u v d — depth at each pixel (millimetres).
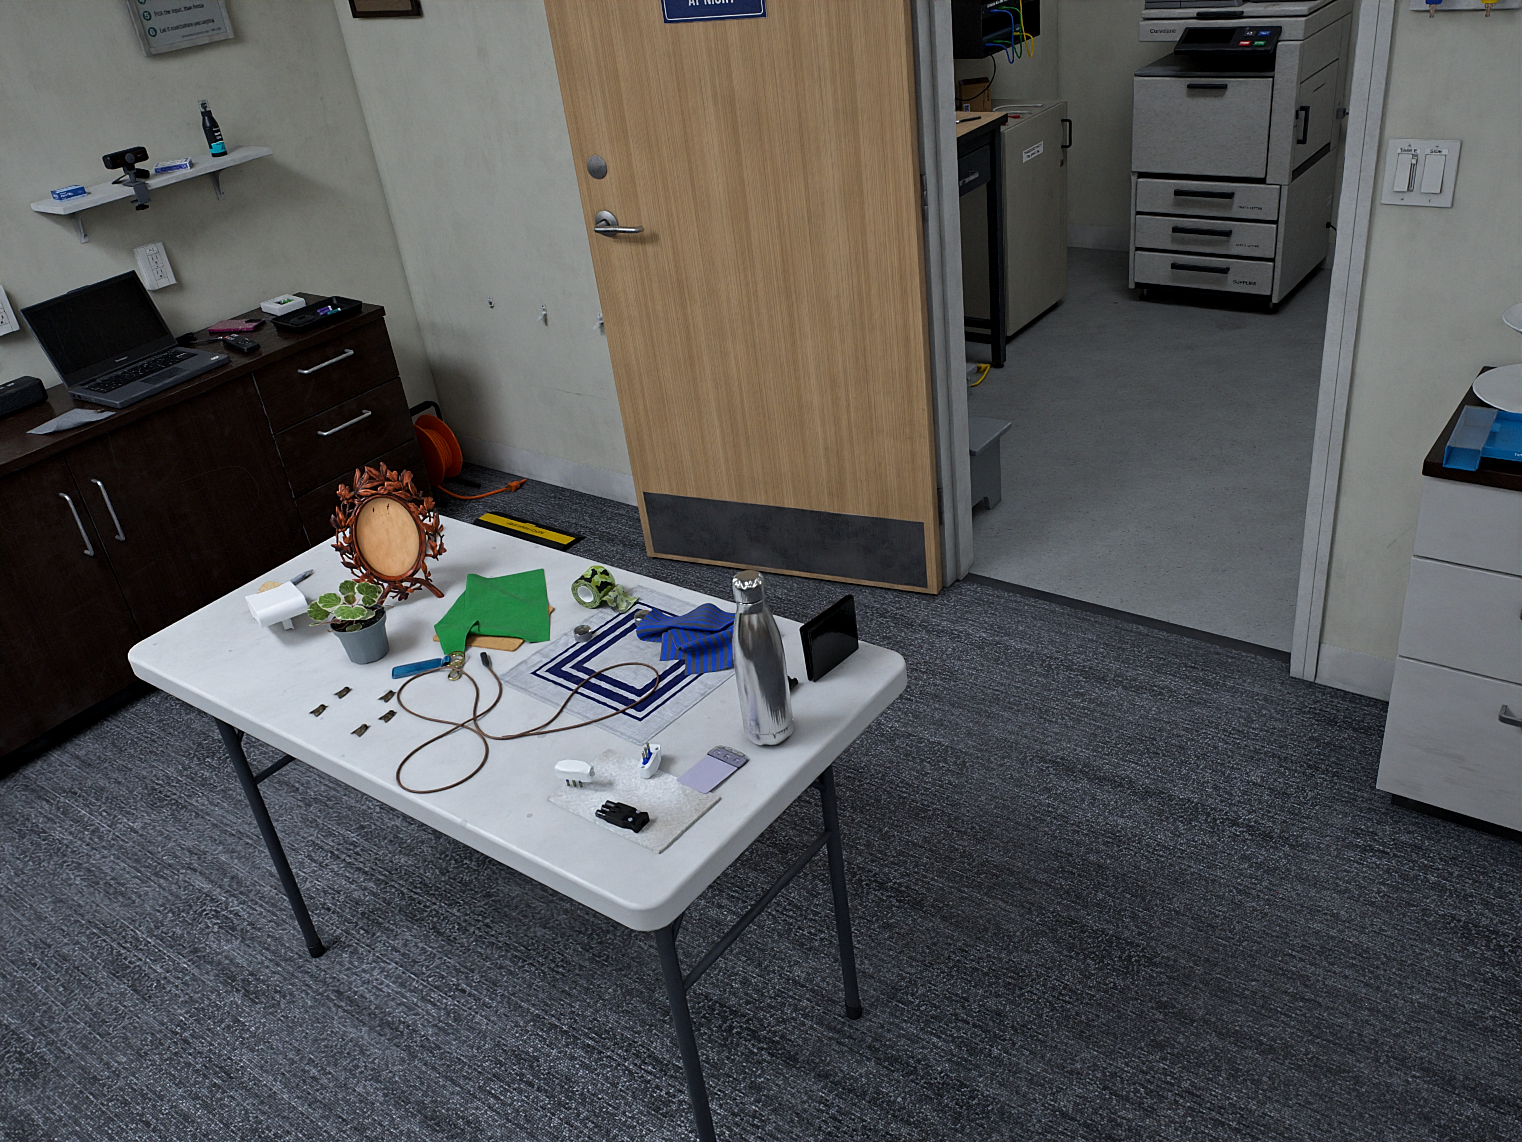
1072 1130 2036
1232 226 4790
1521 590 2155
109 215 3484
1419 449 2568
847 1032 2249
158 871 2834
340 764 1861
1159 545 3542
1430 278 2408
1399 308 2466
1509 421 2168
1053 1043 2181
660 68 3001
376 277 4201
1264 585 3312
